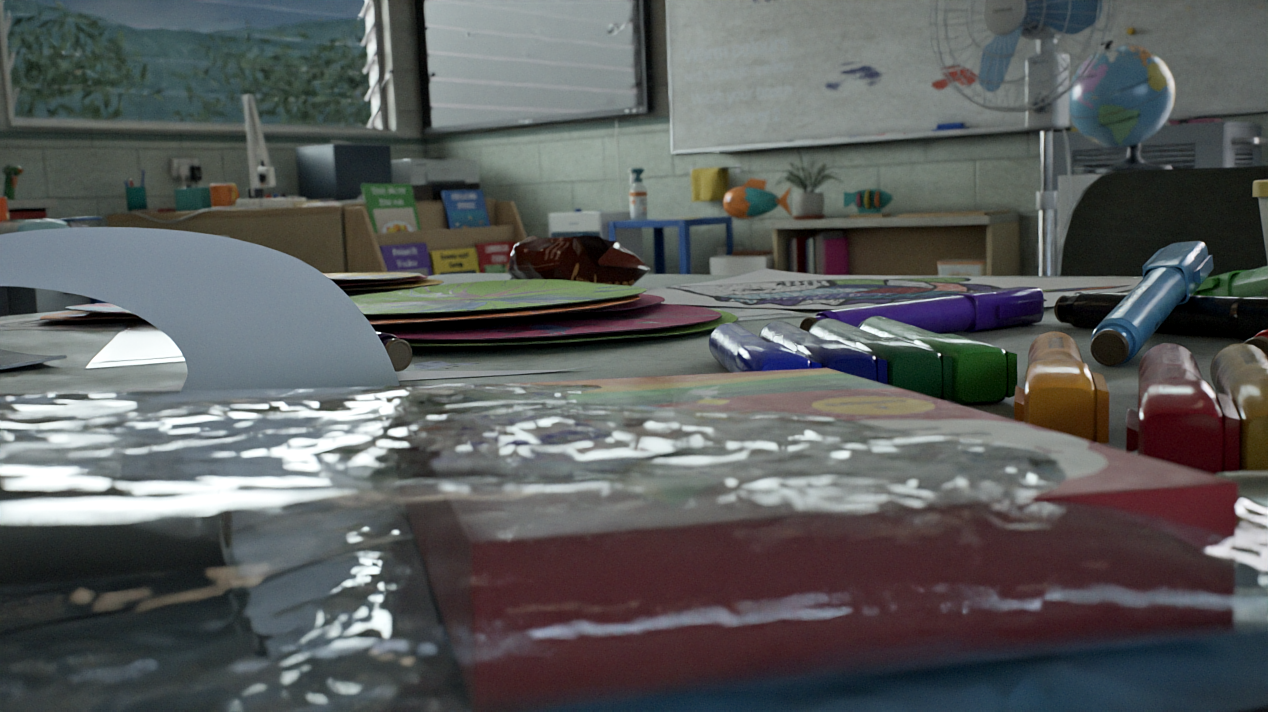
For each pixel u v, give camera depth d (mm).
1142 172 1210
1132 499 168
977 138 4653
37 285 323
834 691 165
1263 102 4038
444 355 564
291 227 4367
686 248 5042
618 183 5736
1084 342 517
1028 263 4592
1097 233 1226
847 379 286
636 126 5632
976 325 566
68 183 5042
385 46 6301
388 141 6307
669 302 772
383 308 661
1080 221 1238
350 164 5581
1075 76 3131
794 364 372
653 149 5589
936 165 4766
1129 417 289
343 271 4221
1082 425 305
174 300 347
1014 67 4522
